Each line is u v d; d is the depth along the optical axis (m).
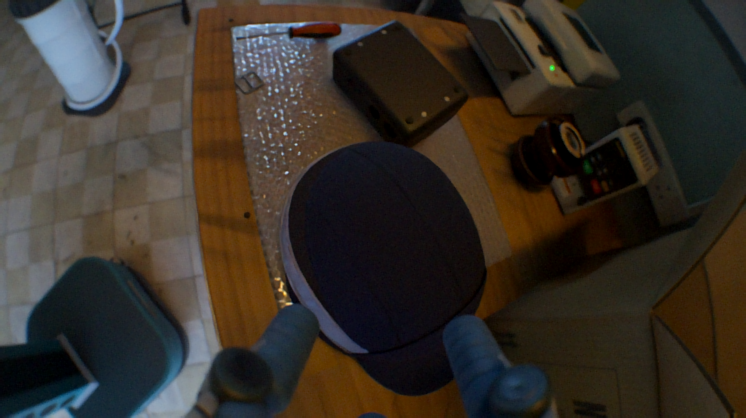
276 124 0.315
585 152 0.360
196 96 0.293
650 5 0.318
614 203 0.505
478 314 0.323
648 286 0.177
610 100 0.468
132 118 0.980
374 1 1.688
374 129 0.354
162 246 0.899
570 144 0.346
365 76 0.298
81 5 0.578
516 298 0.348
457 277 0.196
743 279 0.171
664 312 0.275
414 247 0.189
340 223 0.192
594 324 0.184
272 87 0.327
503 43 0.388
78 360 0.492
